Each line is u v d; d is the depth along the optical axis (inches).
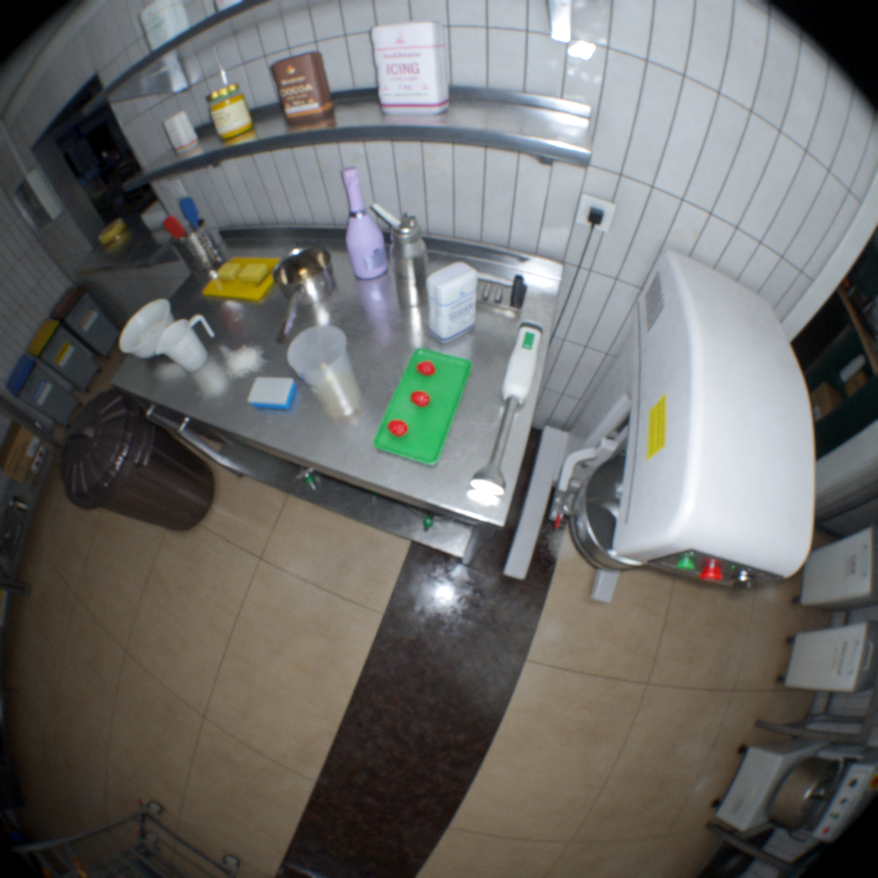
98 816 28.64
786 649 40.68
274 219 38.75
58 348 64.09
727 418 15.78
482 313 31.83
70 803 27.26
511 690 48.17
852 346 37.21
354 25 13.60
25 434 59.21
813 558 41.39
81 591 56.97
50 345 60.86
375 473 26.36
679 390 18.69
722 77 7.35
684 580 51.71
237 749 44.73
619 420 37.29
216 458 56.72
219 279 37.11
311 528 61.07
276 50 15.92
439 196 30.42
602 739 42.36
